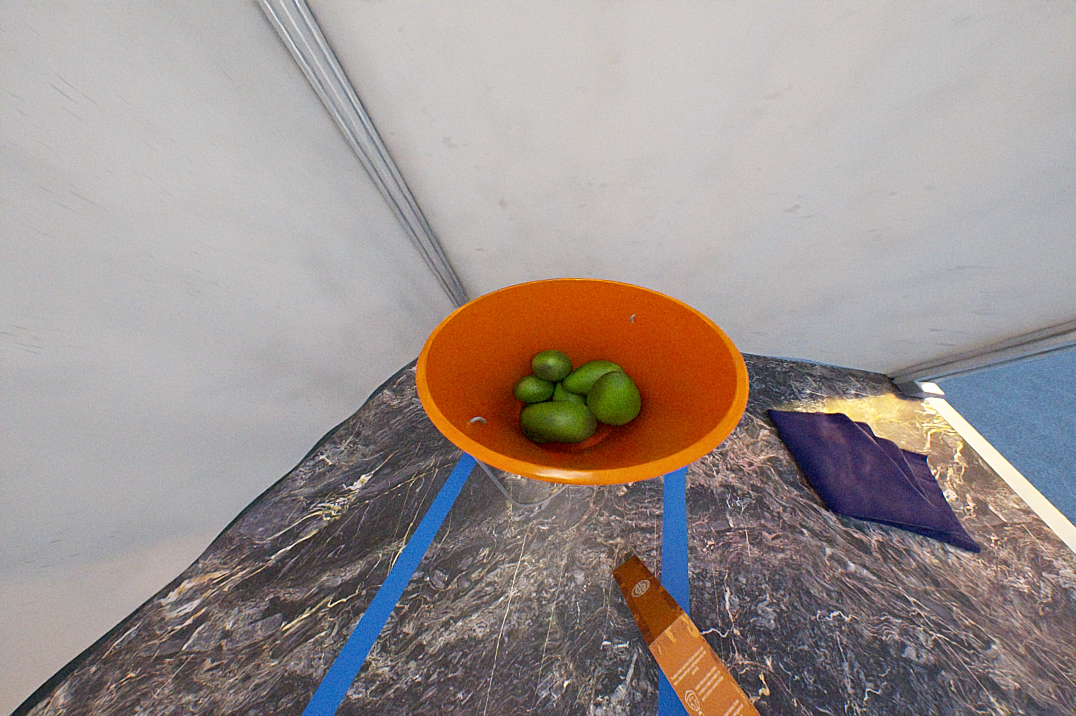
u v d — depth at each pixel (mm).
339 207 309
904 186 216
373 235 363
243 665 215
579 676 202
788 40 170
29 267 158
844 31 160
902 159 204
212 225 221
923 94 173
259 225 247
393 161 329
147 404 220
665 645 146
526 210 345
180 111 188
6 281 152
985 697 186
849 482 286
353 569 261
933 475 301
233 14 202
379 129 296
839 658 202
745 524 273
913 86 171
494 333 281
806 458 311
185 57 184
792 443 329
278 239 263
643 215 298
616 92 211
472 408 209
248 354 270
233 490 295
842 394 396
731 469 318
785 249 294
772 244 291
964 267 258
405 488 320
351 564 264
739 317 411
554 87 223
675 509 287
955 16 146
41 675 211
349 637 224
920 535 259
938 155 195
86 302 178
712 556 254
